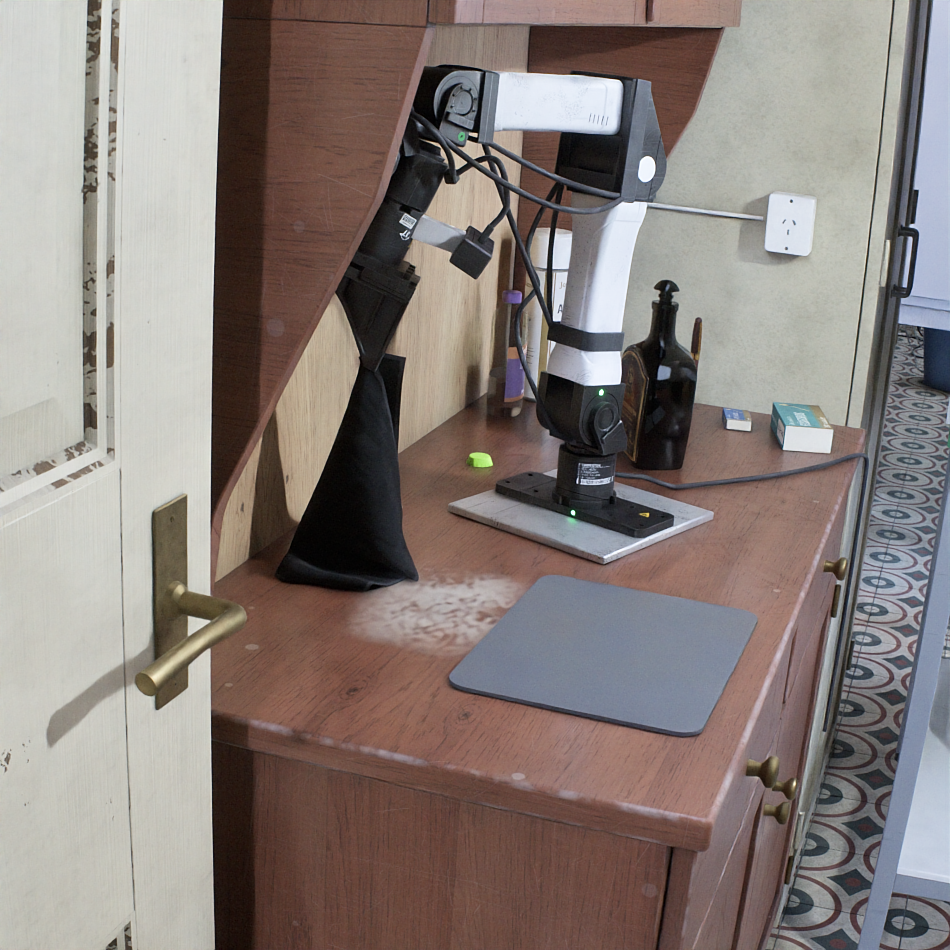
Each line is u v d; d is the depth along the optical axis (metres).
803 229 2.041
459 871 1.171
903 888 2.204
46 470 0.871
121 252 0.892
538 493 1.683
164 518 0.991
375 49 1.002
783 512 1.732
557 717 1.219
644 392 1.804
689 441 1.980
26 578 0.856
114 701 0.973
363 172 1.031
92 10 0.831
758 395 2.166
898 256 2.597
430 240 1.395
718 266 2.132
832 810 2.803
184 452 1.007
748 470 1.876
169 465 0.991
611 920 1.138
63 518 0.883
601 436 1.602
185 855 1.103
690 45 1.994
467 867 1.167
